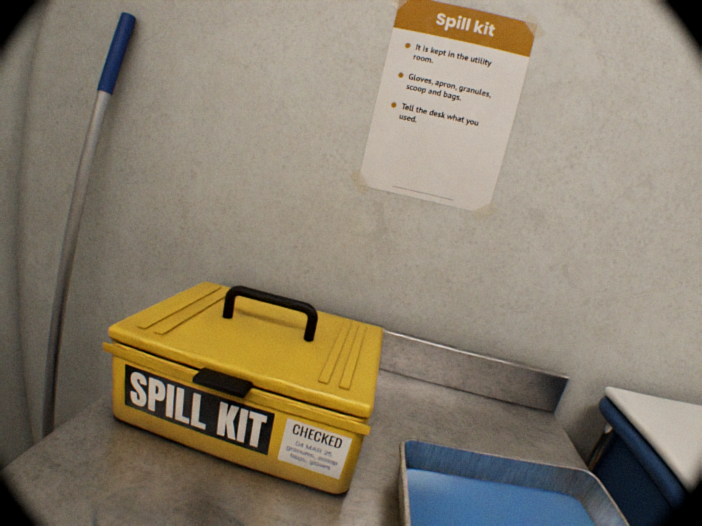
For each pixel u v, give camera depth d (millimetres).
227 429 335
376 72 537
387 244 588
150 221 642
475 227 562
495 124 526
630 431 448
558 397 567
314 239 604
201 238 634
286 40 545
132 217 646
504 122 524
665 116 484
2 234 661
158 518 267
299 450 327
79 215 573
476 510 341
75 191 562
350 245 597
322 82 551
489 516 335
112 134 619
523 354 592
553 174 529
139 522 258
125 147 621
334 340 418
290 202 597
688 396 562
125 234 655
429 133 543
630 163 508
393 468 388
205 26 558
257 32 549
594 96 497
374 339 445
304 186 588
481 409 545
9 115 605
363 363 380
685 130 483
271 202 602
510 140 529
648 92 482
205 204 620
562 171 526
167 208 632
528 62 502
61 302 576
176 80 583
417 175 558
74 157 640
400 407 507
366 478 366
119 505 266
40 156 652
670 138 490
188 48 569
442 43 514
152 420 348
